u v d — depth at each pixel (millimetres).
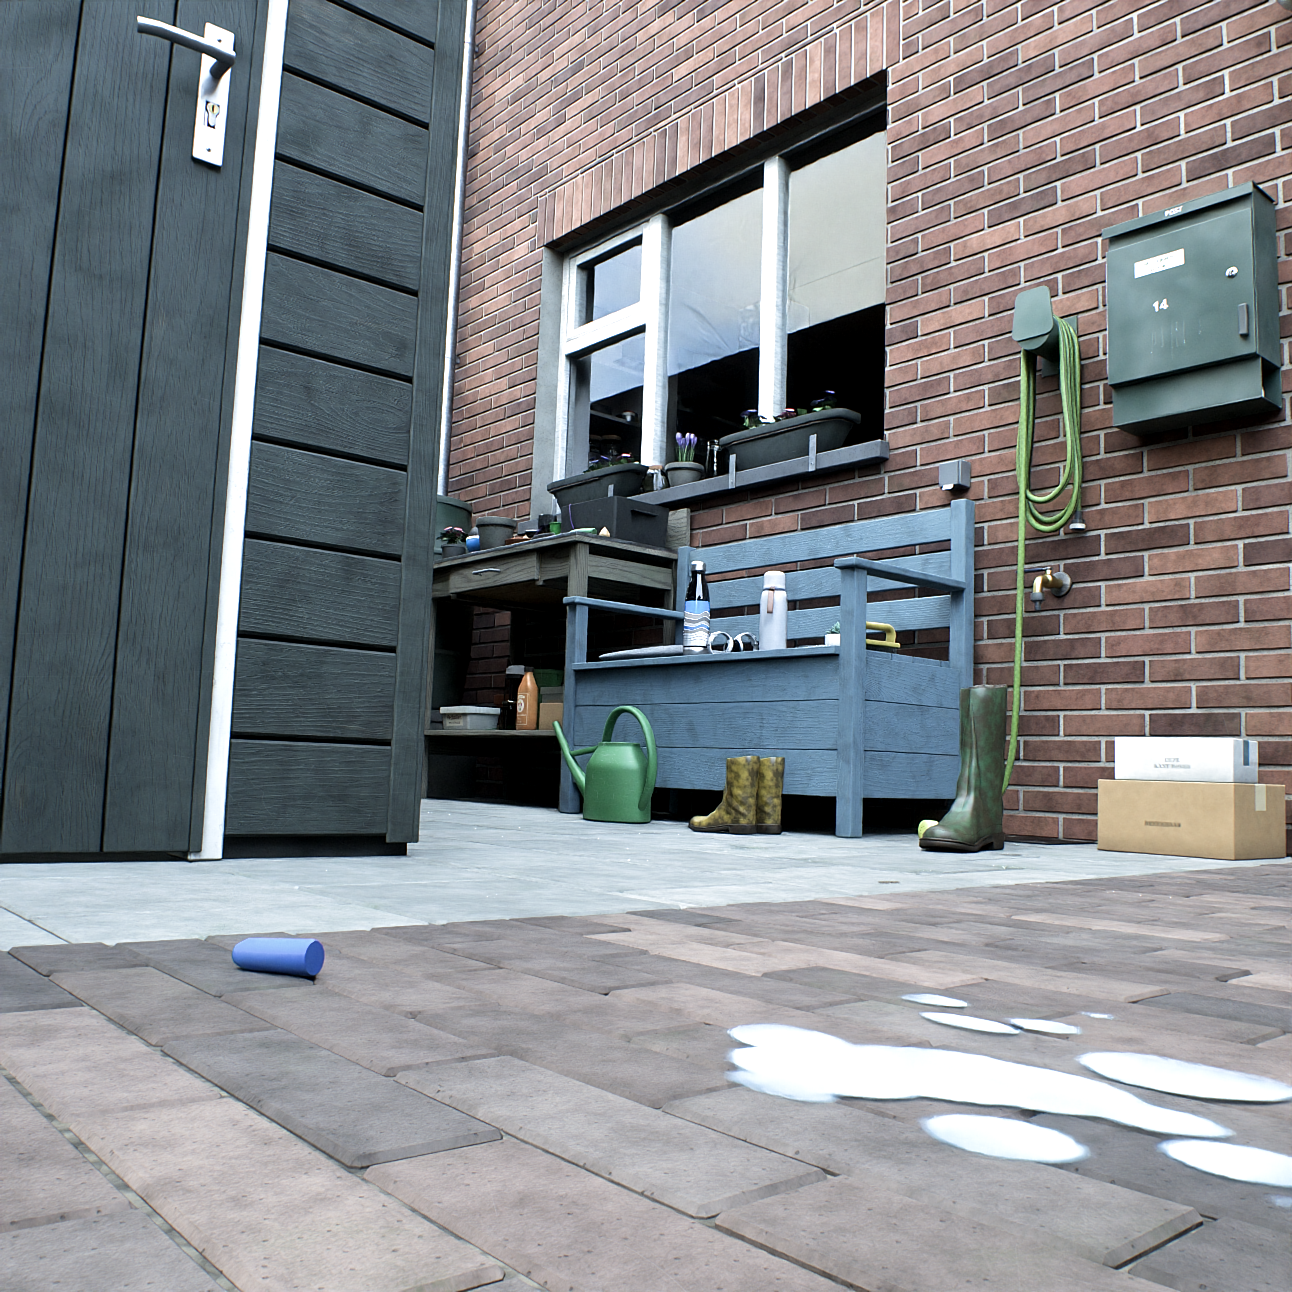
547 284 4839
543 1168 416
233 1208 364
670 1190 397
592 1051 592
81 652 1427
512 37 5178
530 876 1504
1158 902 1431
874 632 3234
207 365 1547
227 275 1570
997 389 3111
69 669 1417
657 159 4305
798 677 2842
